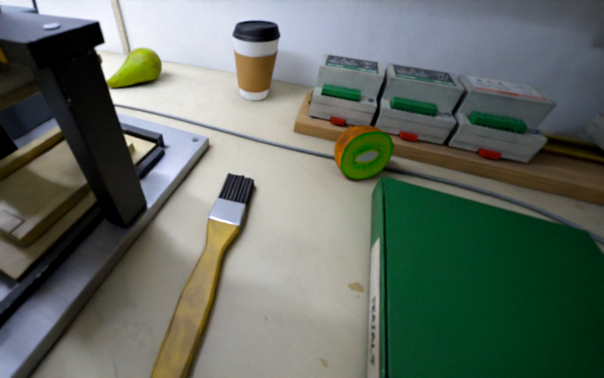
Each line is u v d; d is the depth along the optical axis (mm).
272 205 236
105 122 154
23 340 141
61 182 223
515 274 160
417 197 211
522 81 317
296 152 295
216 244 195
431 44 334
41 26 125
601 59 278
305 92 413
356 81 296
